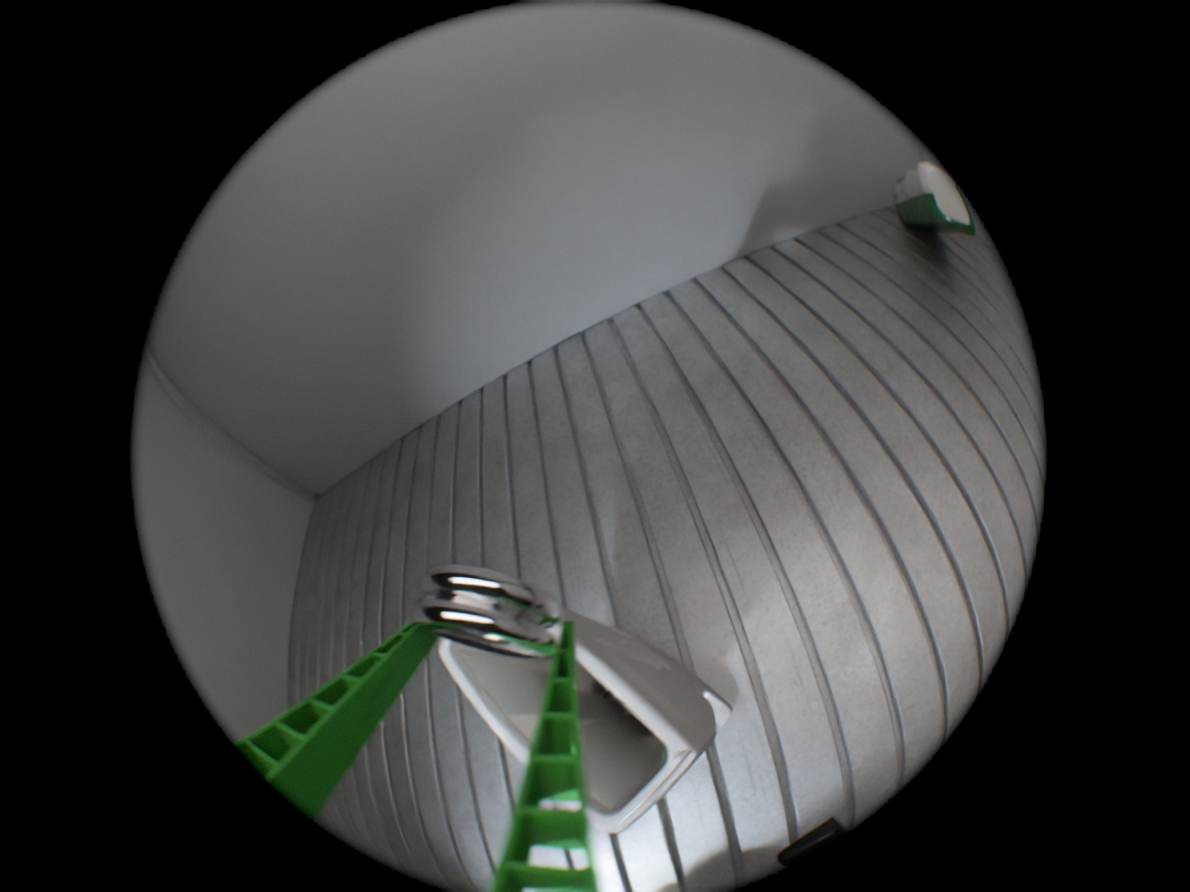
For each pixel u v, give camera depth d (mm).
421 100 324
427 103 332
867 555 297
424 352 663
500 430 650
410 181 424
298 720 64
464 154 414
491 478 594
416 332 627
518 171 454
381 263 512
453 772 345
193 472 534
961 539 244
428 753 372
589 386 606
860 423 367
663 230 568
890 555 284
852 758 197
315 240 439
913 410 337
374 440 799
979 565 217
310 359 601
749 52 287
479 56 286
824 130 405
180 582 395
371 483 777
